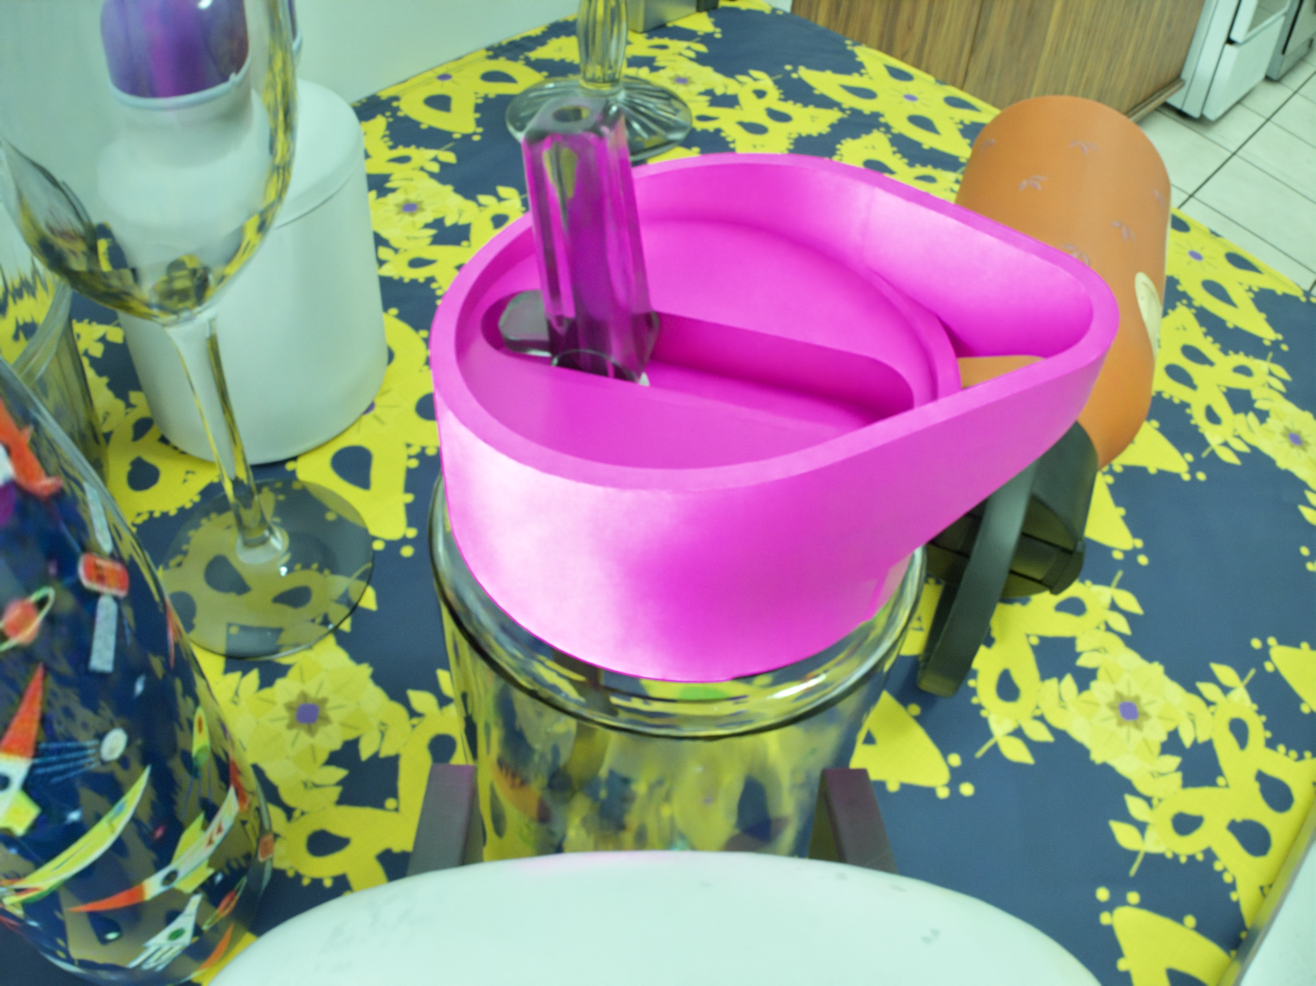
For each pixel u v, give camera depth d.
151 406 0.293
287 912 0.220
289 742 0.247
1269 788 0.251
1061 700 0.267
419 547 0.285
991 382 0.111
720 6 0.508
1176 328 0.368
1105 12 1.684
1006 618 0.282
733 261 0.149
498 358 0.134
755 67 0.465
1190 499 0.314
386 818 0.237
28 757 0.131
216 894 0.188
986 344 0.138
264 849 0.209
